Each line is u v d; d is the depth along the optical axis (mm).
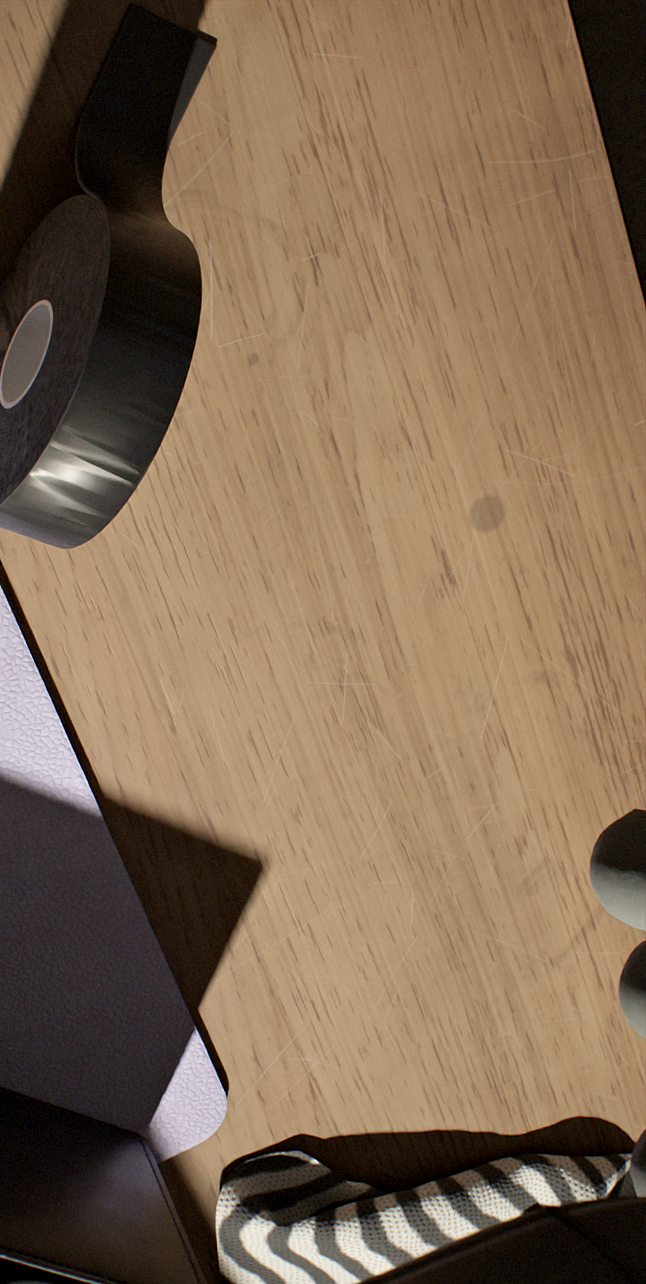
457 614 707
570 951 777
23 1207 661
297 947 740
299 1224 763
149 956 719
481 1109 793
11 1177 671
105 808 697
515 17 633
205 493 663
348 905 740
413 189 645
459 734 726
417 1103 783
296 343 653
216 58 612
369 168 638
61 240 588
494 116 643
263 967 740
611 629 727
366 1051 767
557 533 706
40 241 601
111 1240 673
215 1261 784
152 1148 750
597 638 727
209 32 608
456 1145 797
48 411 558
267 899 729
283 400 659
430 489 686
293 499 673
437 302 661
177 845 710
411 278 656
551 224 662
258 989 743
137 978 721
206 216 629
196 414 652
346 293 651
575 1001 786
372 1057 769
